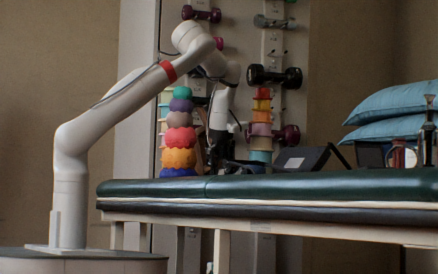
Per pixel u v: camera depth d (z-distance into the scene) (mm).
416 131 3425
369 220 1907
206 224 2727
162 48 4058
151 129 4030
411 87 3541
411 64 5047
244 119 4169
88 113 2830
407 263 4981
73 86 4995
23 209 4884
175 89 3347
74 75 4999
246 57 4183
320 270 4995
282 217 2236
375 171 1945
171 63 2902
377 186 1885
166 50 4064
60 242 2805
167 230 4034
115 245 3563
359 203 1944
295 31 4266
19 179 4884
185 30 2934
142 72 2873
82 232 2824
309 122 5077
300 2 4280
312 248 4985
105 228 5021
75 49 5006
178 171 3292
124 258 2664
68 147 2804
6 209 4856
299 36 4271
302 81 4267
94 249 2808
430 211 1739
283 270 4201
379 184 1881
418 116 3465
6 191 4860
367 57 5137
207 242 4090
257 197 2369
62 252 2661
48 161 4936
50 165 4939
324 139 5033
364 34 5137
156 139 4036
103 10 5064
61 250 2676
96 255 2695
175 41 2950
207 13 4076
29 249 2896
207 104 4027
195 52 2913
